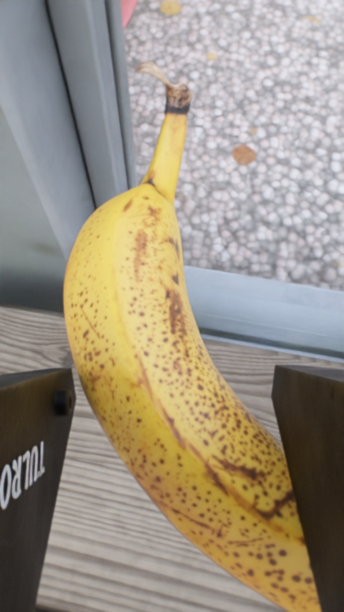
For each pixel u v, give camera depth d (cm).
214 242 114.9
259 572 11.3
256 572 11.3
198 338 13.4
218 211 117.5
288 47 133.4
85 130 19.5
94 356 12.4
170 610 18.8
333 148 123.0
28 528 9.2
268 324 45.6
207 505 11.3
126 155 23.7
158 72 15.7
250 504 11.1
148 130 125.1
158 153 15.6
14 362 21.9
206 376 12.5
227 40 134.3
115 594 19.0
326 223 116.3
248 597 18.9
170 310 12.9
